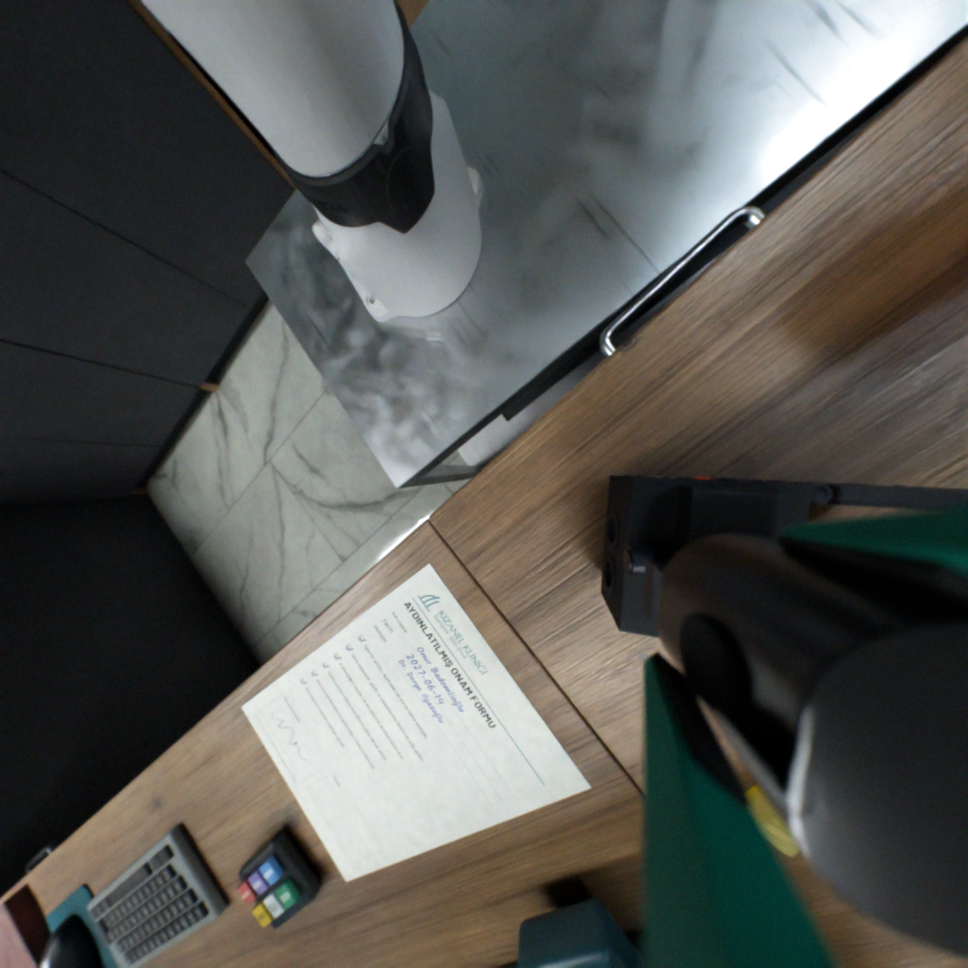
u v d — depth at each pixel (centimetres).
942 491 9.6
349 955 27.5
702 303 15.6
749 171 22.8
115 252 75.2
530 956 18.2
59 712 86.4
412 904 24.9
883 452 14.1
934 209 13.0
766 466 15.4
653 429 16.7
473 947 23.5
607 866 19.8
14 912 44.8
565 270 27.0
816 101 21.4
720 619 5.5
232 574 132.3
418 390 32.1
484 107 27.7
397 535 106.5
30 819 73.5
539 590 19.4
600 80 25.0
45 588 99.8
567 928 18.1
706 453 16.1
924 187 13.0
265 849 27.3
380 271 25.5
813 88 21.4
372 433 34.2
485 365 29.8
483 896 22.8
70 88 55.6
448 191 22.7
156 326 92.8
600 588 18.3
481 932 23.1
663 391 16.4
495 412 31.0
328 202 19.2
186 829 33.1
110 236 72.7
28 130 56.1
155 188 71.4
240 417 122.7
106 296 80.4
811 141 21.7
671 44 23.4
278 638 127.7
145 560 125.9
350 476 109.9
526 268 27.9
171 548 136.3
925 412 13.6
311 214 33.9
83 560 111.4
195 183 74.9
